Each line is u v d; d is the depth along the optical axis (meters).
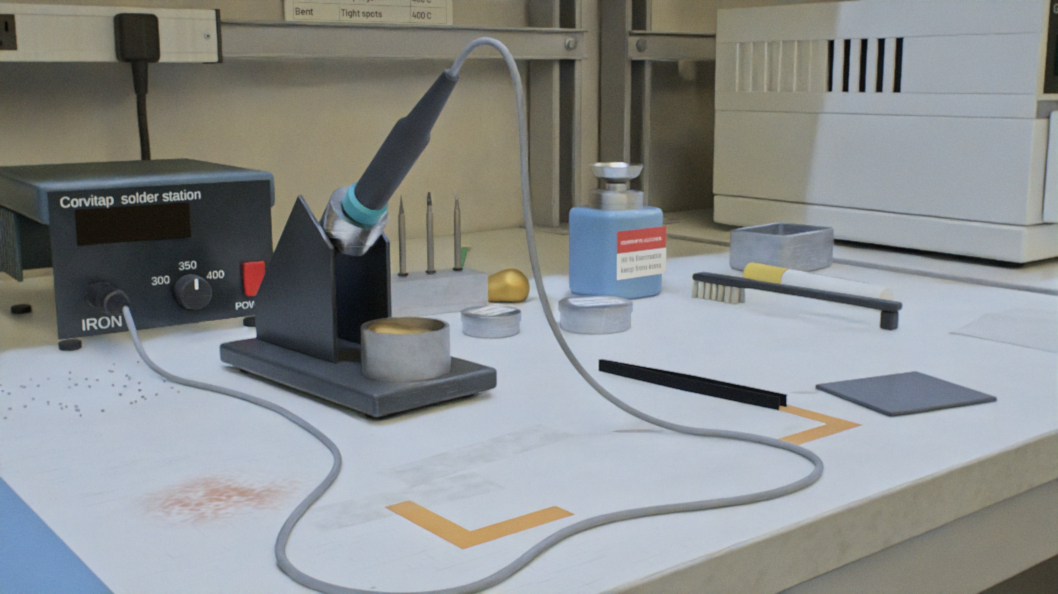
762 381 0.641
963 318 0.805
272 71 1.096
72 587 0.381
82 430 0.557
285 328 0.652
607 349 0.718
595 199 0.873
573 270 0.891
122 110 1.015
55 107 0.981
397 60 1.177
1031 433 0.547
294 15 1.095
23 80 0.962
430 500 0.463
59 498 0.467
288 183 1.122
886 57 1.070
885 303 0.765
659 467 0.501
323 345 0.624
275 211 1.118
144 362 0.690
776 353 0.706
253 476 0.492
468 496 0.468
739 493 0.470
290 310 0.645
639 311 0.833
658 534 0.428
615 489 0.475
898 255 1.087
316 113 1.130
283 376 0.619
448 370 0.599
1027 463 0.539
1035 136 0.969
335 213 0.606
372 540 0.424
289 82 1.108
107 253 0.714
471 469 0.500
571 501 0.462
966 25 1.003
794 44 1.151
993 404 0.595
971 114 1.009
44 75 0.972
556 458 0.514
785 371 0.663
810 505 0.456
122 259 0.720
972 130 1.010
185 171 0.772
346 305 0.668
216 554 0.412
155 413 0.585
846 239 1.130
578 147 1.273
